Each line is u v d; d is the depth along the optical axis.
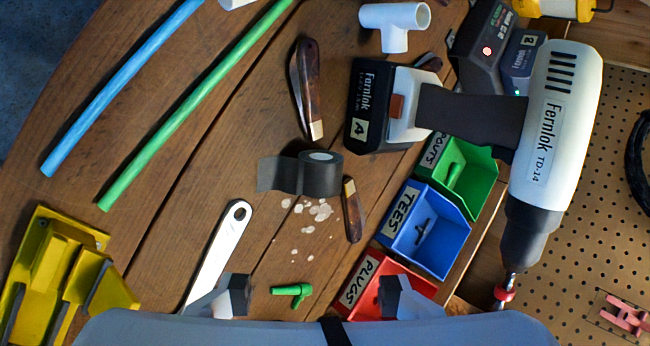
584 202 0.514
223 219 0.329
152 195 0.277
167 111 0.264
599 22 0.717
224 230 0.332
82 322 0.256
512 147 0.278
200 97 0.269
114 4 0.206
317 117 0.358
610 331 0.402
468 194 0.637
